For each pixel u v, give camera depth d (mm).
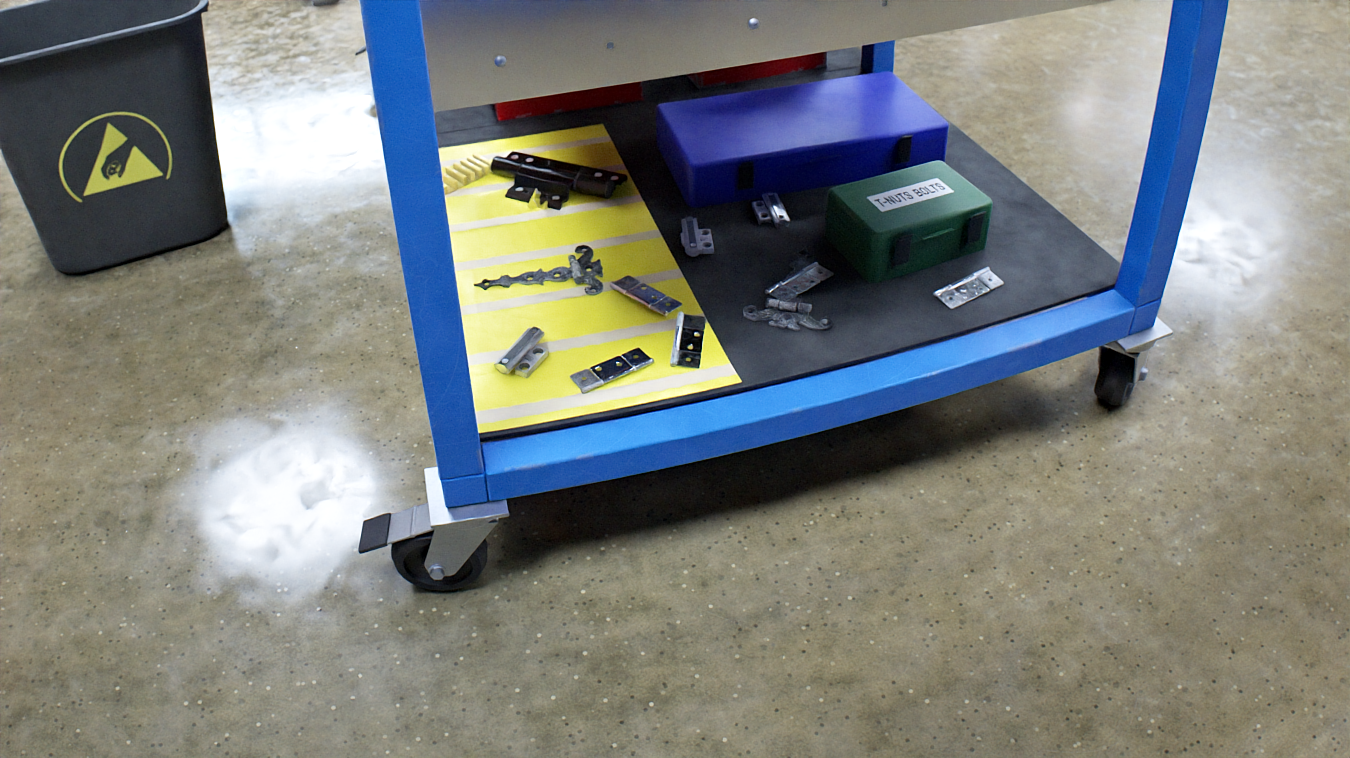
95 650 748
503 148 1279
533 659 733
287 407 1072
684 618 756
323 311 1247
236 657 747
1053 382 950
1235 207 1176
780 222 1027
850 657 688
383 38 613
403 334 1189
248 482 959
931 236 911
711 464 930
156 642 761
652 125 1299
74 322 1249
